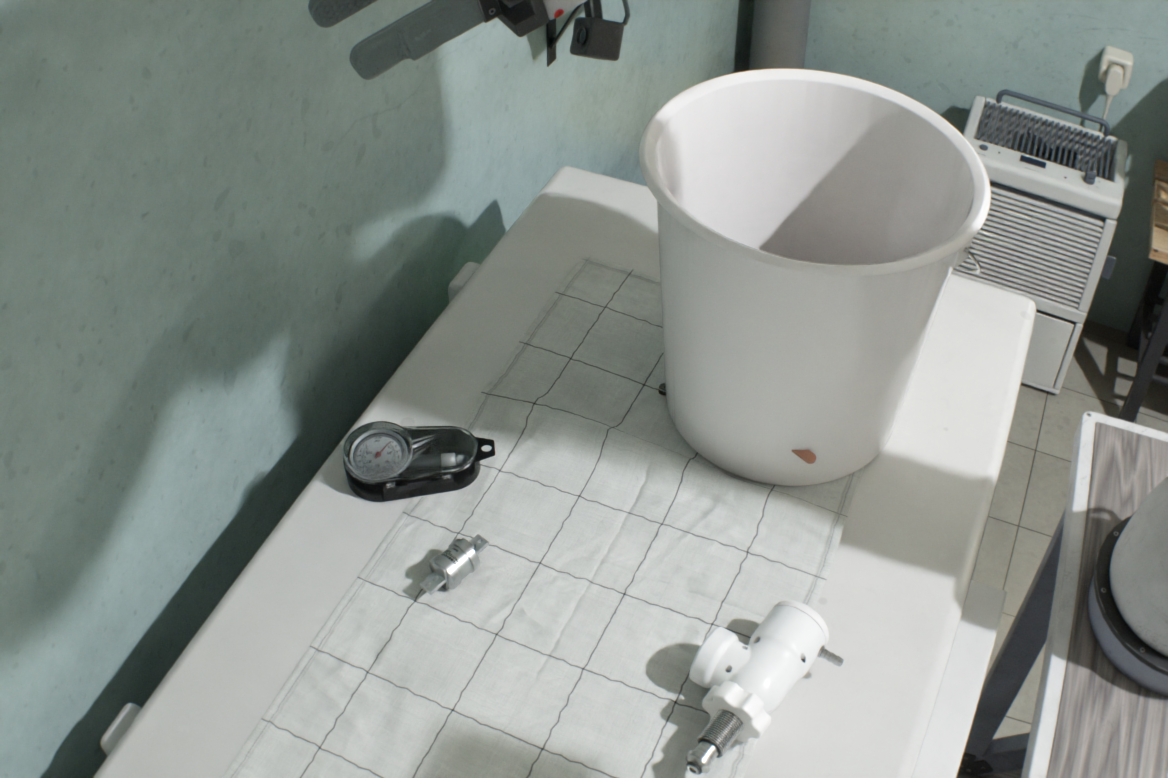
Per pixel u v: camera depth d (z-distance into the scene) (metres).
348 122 1.110
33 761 0.890
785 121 1.040
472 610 0.935
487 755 0.842
